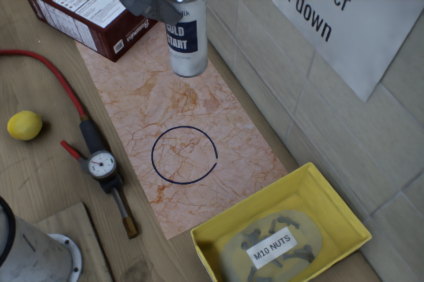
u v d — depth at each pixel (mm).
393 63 406
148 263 660
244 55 767
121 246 677
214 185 728
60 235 669
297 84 618
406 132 432
